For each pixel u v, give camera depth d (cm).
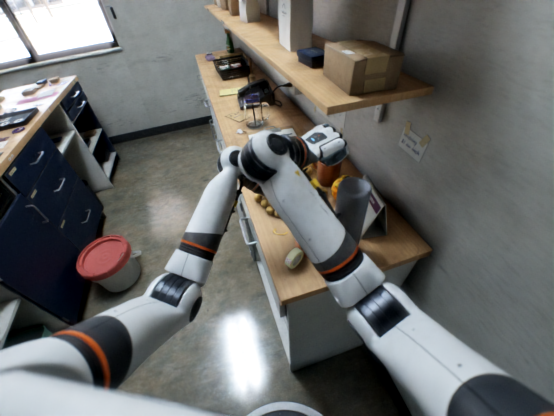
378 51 50.3
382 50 50.7
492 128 45.4
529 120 39.4
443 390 22.1
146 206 223.9
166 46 260.3
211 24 258.7
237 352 134.5
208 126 324.6
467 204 54.7
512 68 39.7
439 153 58.4
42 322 129.6
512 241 47.0
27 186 132.5
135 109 292.8
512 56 39.2
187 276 46.9
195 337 141.6
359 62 47.8
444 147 56.7
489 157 47.4
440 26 49.5
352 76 49.3
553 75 34.8
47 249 135.5
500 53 40.7
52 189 152.7
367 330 34.8
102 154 256.5
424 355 26.0
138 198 232.7
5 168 120.3
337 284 37.0
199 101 308.4
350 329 102.4
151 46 256.4
